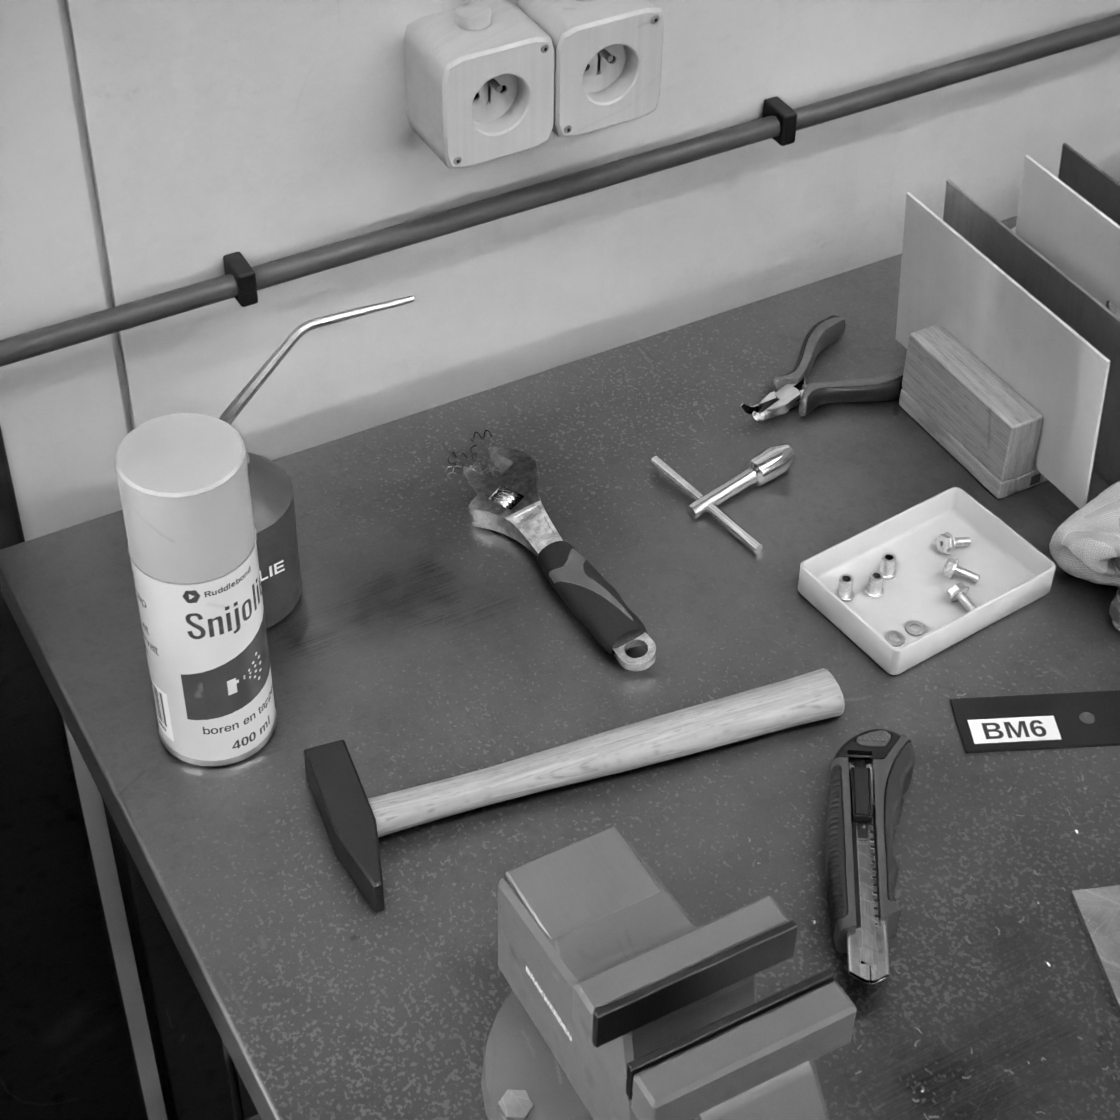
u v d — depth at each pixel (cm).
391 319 139.2
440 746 117.1
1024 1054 102.5
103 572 127.3
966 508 130.5
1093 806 114.3
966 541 128.7
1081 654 122.9
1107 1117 100.0
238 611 109.1
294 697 119.7
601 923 96.1
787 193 150.2
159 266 127.5
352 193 131.3
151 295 128.5
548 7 127.0
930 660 122.4
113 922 162.7
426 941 107.2
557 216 140.8
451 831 112.6
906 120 151.7
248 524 107.0
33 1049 166.7
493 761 116.3
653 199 144.2
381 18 124.5
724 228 149.3
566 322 147.3
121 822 115.1
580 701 119.7
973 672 121.7
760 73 142.0
